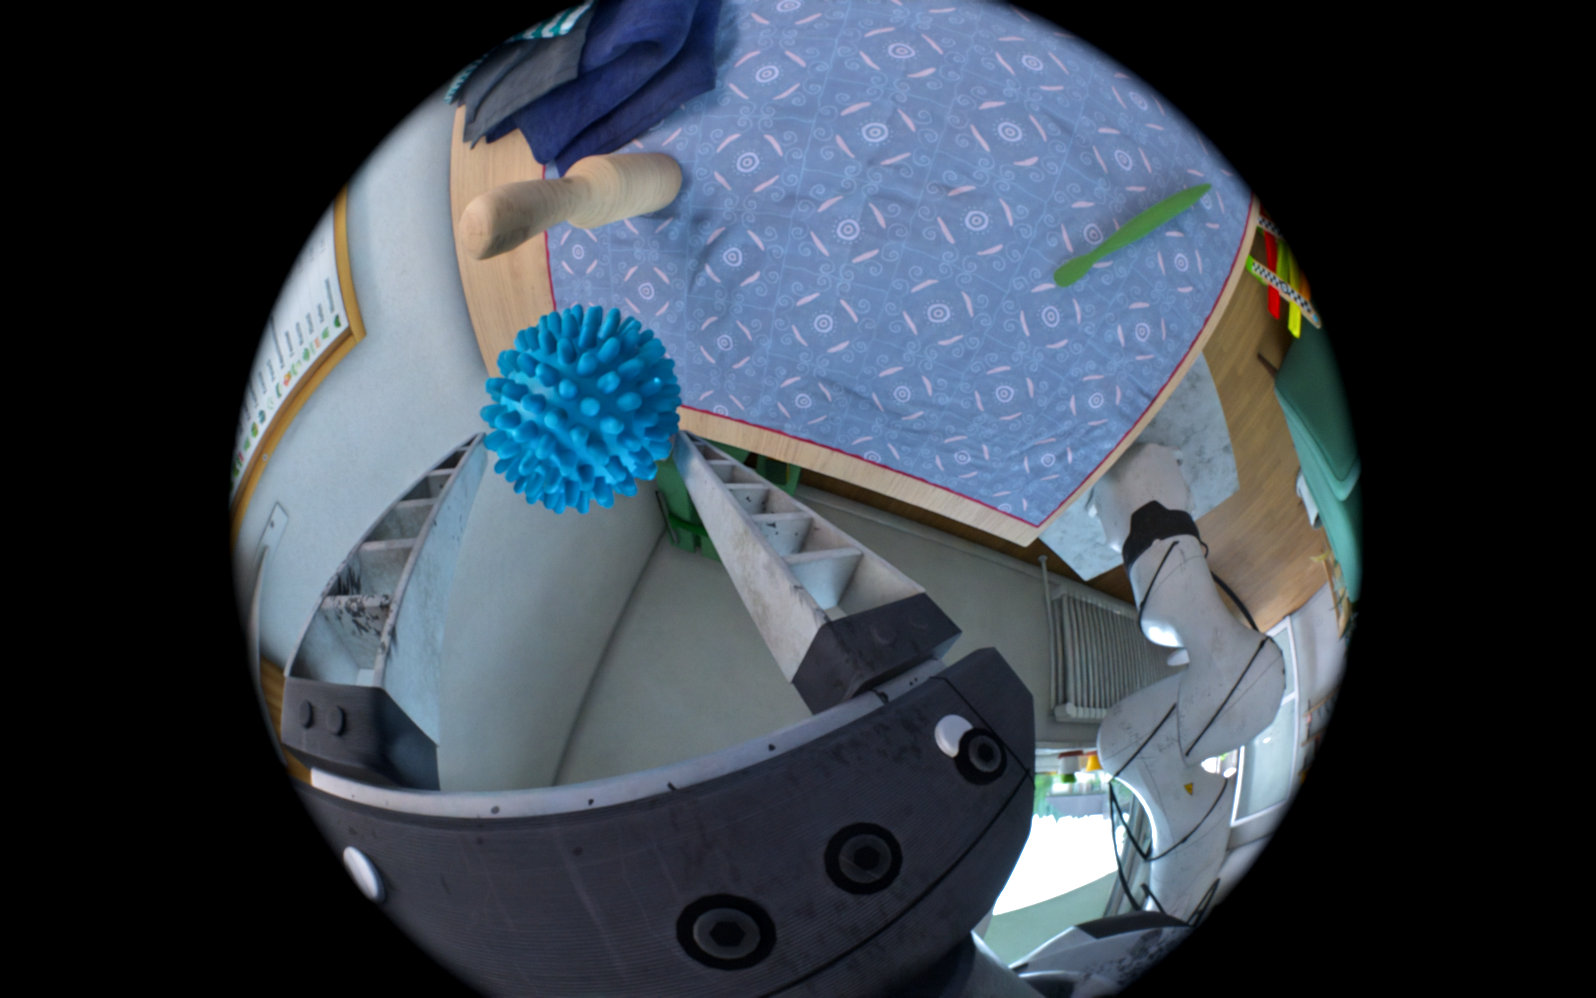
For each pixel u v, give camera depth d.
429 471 0.055
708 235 0.165
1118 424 0.180
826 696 0.056
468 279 0.187
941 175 0.108
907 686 0.055
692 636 1.036
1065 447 0.215
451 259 0.165
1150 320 0.115
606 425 0.079
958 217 0.125
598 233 0.164
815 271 0.175
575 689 0.784
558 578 0.631
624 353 0.084
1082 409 0.186
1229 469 0.237
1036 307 0.150
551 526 0.568
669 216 0.155
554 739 0.683
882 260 0.160
